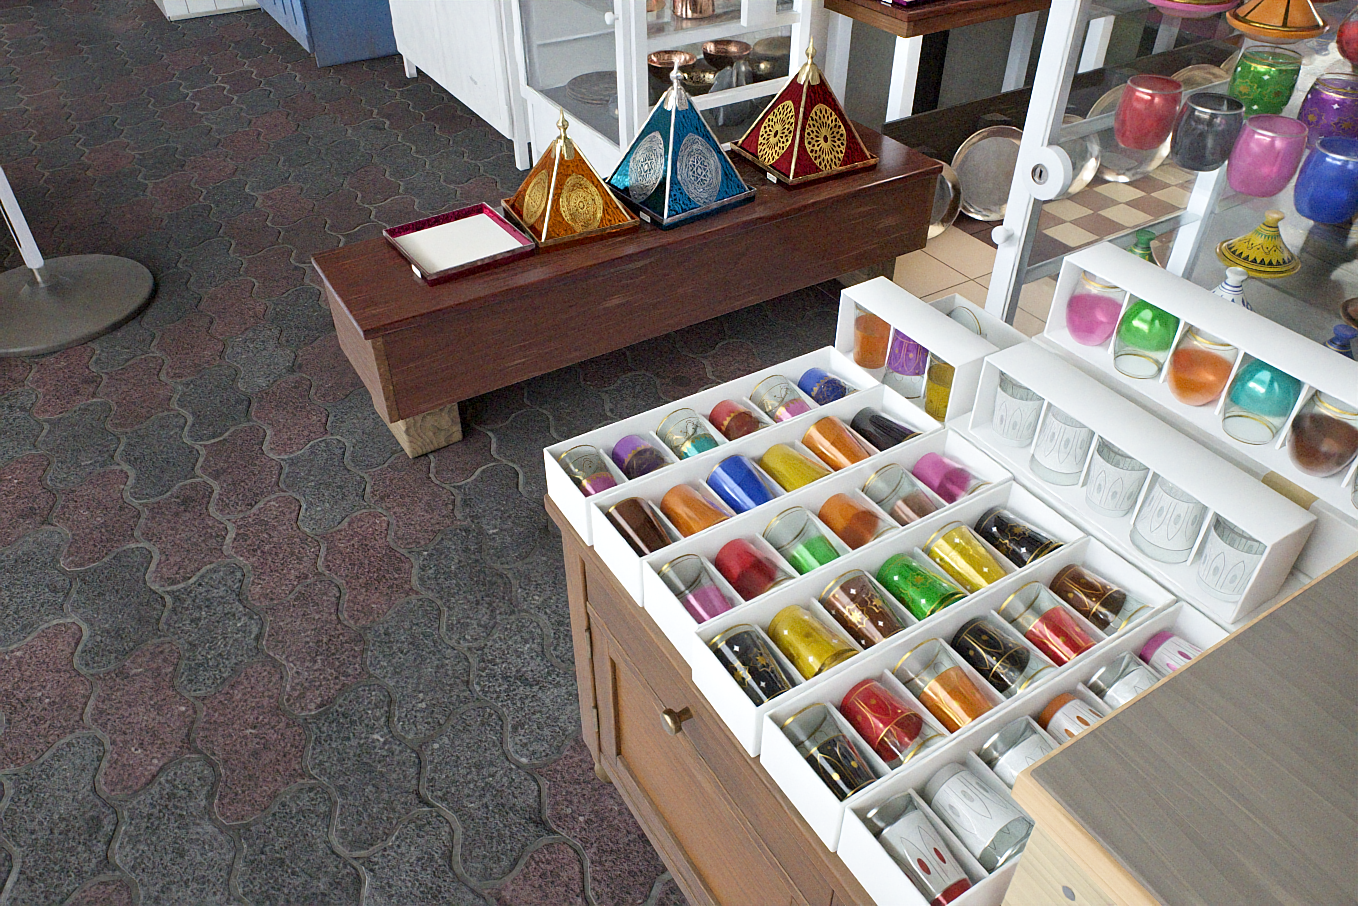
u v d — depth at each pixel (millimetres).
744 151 1934
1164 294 844
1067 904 485
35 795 1205
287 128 2894
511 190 2562
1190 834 455
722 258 1782
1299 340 788
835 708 723
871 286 1043
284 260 2266
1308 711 508
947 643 786
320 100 3075
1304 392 775
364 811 1188
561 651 1380
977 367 944
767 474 928
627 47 1924
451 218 1731
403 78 3234
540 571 1499
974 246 2307
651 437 979
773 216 1782
